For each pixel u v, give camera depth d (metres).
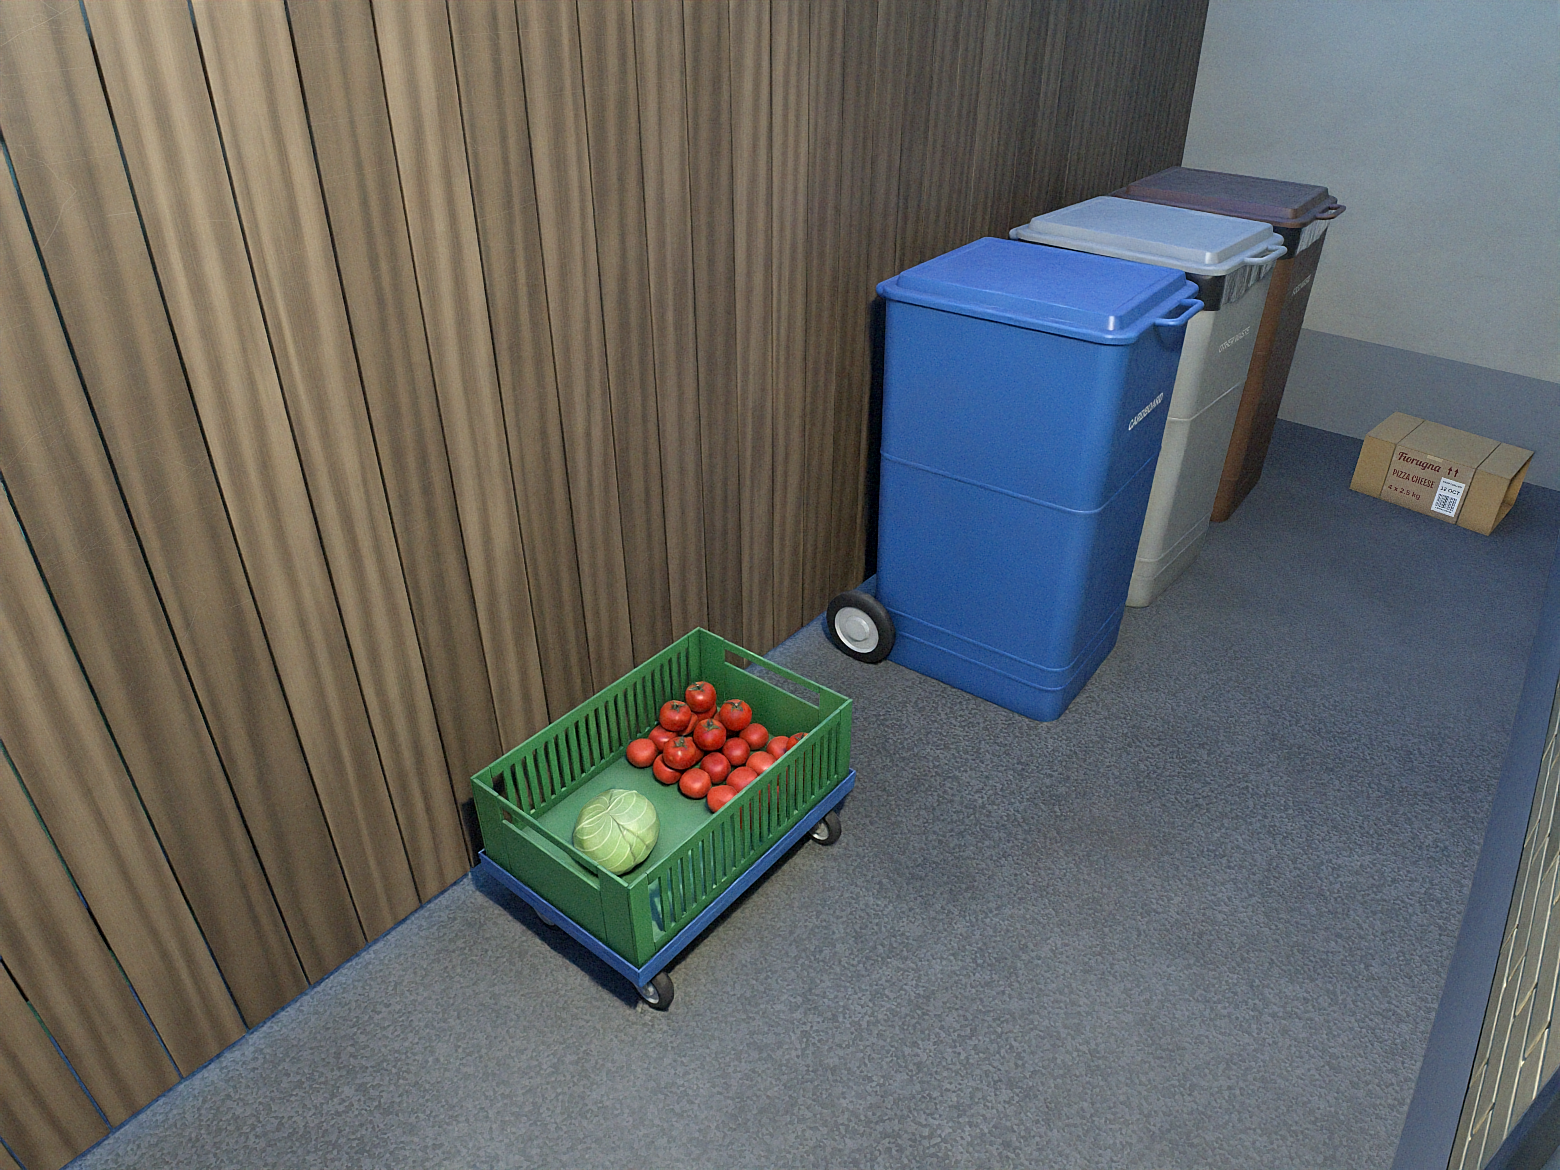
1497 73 3.150
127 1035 1.525
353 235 1.406
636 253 1.837
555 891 1.765
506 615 1.881
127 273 1.194
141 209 1.183
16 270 1.100
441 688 1.812
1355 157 3.511
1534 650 2.634
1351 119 3.469
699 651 2.214
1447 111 3.281
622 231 1.794
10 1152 1.436
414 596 1.699
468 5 1.422
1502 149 3.228
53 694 1.283
